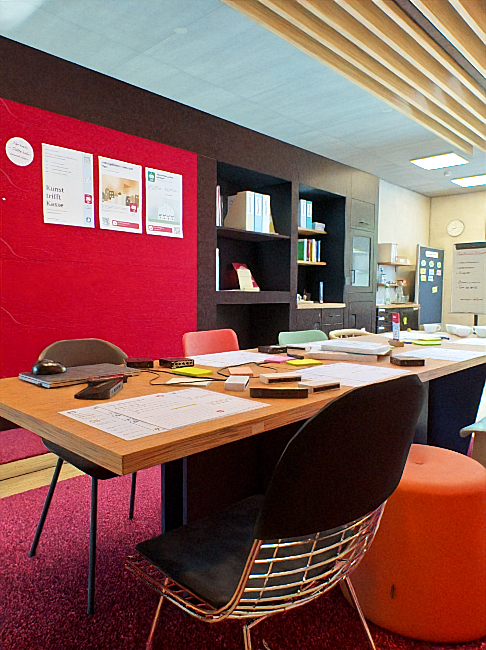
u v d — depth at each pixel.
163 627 1.450
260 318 4.437
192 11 3.306
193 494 1.479
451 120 4.750
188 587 0.895
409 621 1.401
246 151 3.693
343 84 4.443
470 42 3.303
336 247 4.853
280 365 1.871
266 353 2.237
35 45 3.782
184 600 0.842
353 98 4.760
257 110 5.095
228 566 0.978
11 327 2.488
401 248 8.792
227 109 5.074
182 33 3.586
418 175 7.835
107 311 2.889
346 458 0.741
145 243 3.061
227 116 5.276
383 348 2.089
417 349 2.448
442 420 2.765
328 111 5.106
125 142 2.916
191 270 3.350
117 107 2.869
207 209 3.434
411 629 1.398
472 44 3.332
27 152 2.498
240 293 3.730
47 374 1.502
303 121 5.410
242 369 1.701
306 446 0.692
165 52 3.876
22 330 2.530
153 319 3.138
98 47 3.805
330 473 0.731
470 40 3.301
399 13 2.871
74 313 2.736
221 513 1.195
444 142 6.118
